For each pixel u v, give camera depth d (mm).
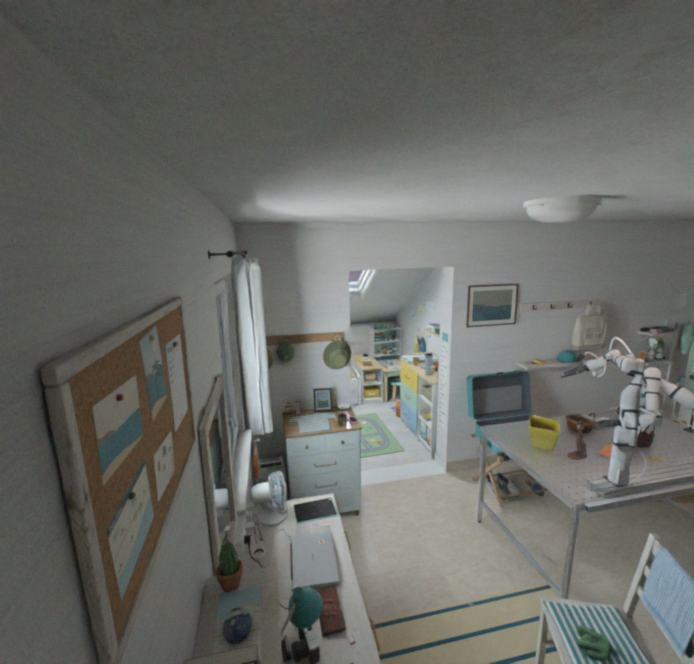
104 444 459
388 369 5529
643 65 467
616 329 3914
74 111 468
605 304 3821
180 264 996
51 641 356
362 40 397
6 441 314
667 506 3256
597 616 1821
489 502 3355
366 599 2453
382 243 3216
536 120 665
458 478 3711
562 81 508
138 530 549
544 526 3055
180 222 1029
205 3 333
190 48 406
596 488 2152
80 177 473
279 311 3151
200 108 576
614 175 1224
